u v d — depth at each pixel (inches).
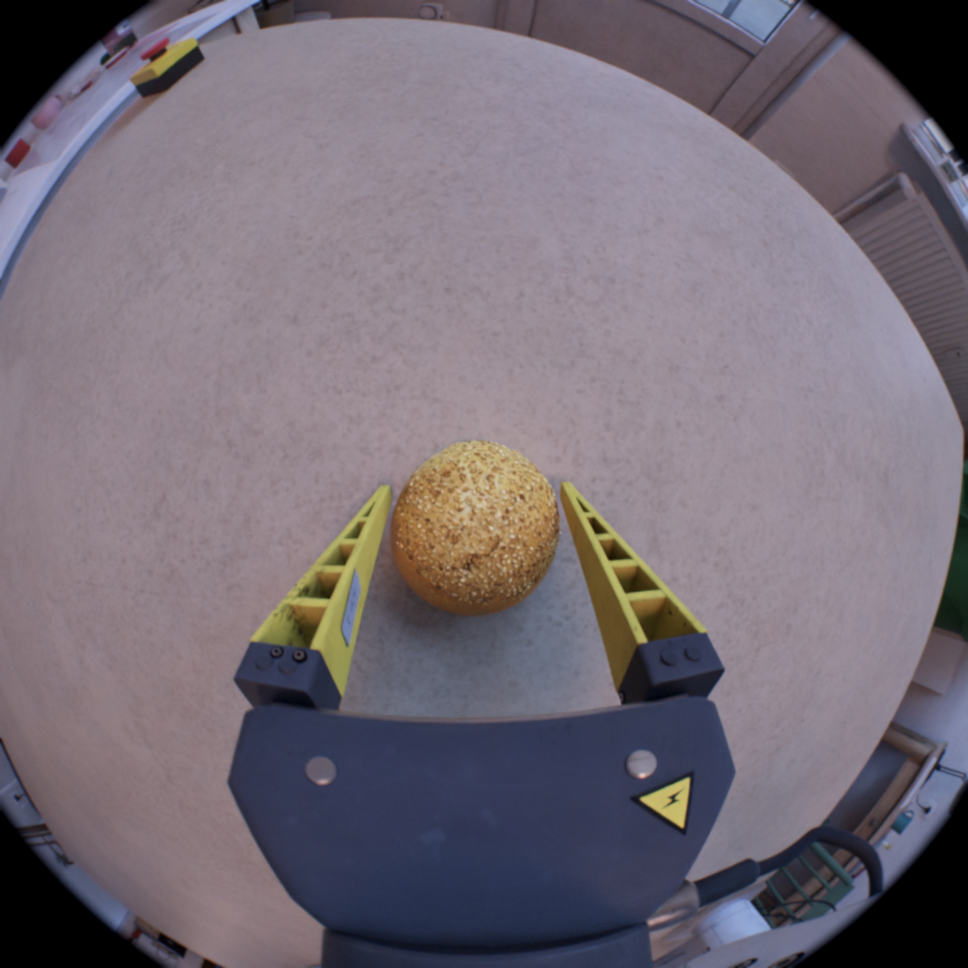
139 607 6.72
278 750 2.13
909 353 8.44
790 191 7.92
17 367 6.11
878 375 8.15
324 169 6.96
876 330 8.19
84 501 6.57
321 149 6.93
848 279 8.08
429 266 7.16
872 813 15.19
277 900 6.82
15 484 6.20
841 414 7.94
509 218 7.26
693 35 15.80
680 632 3.53
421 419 7.17
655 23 16.64
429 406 7.18
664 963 19.14
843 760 8.43
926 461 8.52
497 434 7.26
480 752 2.26
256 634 3.27
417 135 7.10
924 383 8.56
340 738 2.30
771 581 7.74
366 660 7.12
